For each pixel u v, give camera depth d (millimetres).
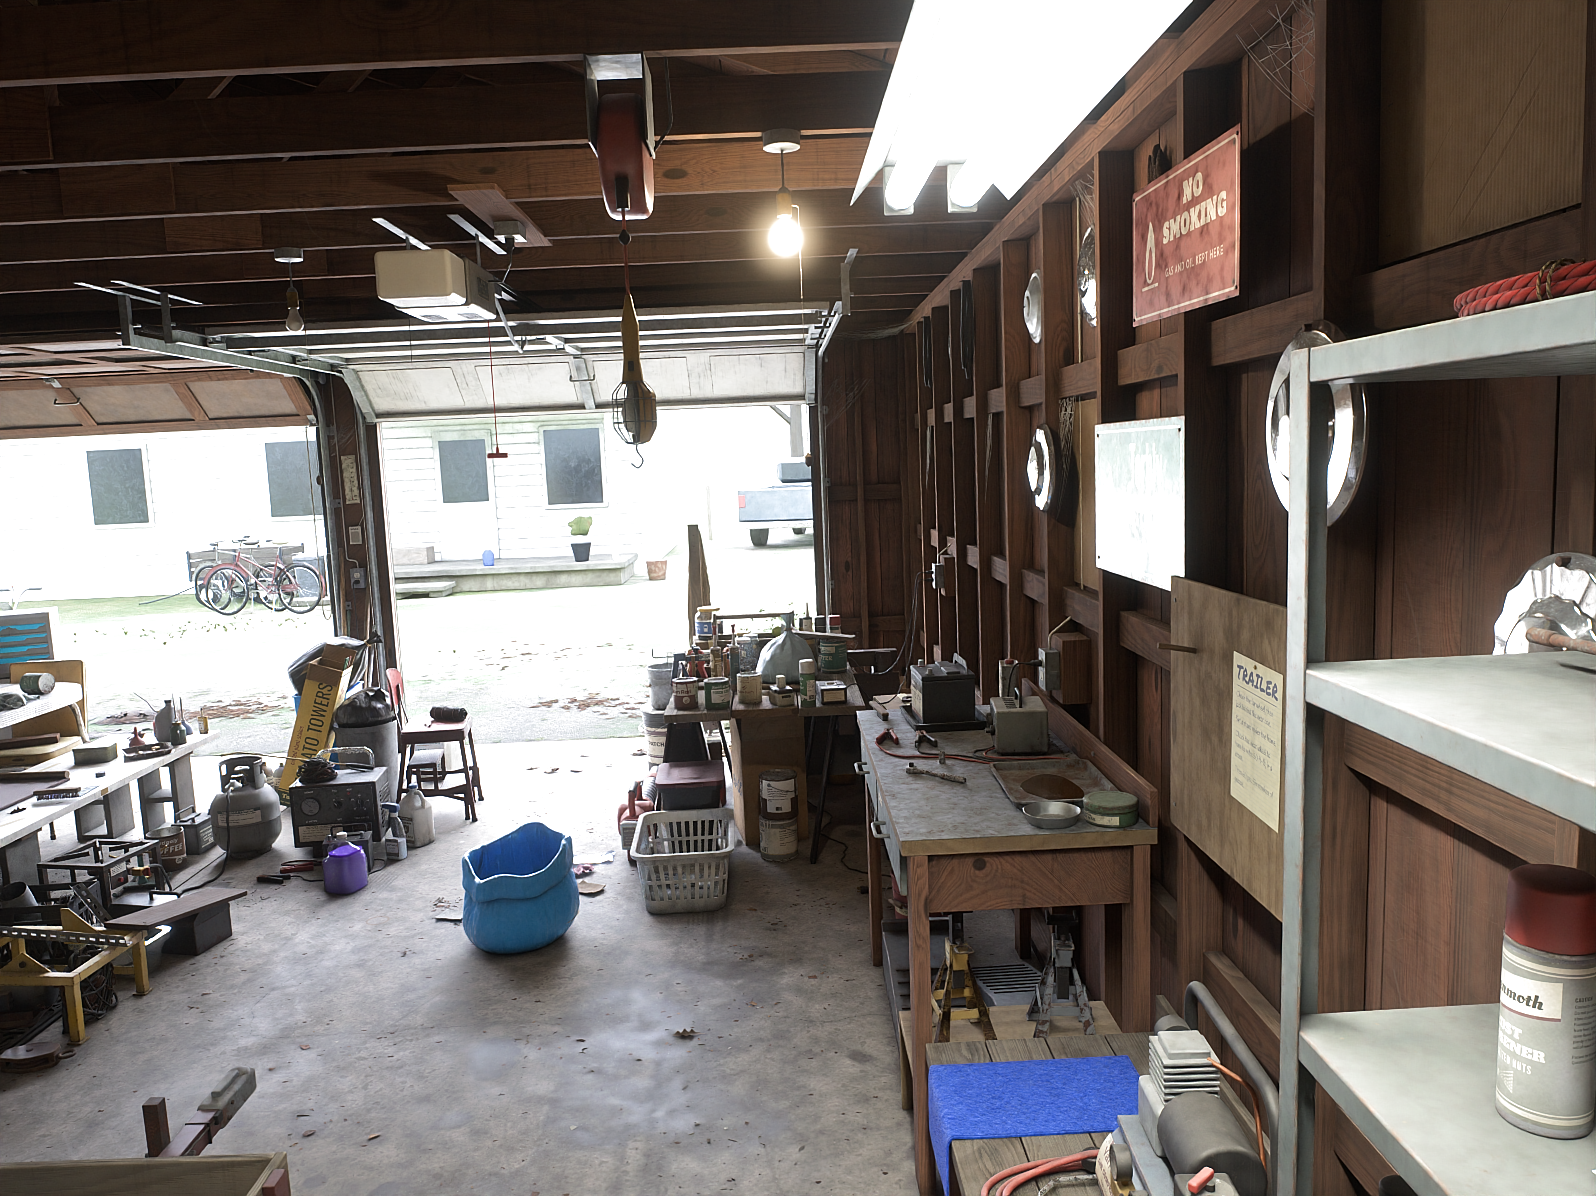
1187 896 2528
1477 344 749
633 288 5899
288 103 2862
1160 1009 2649
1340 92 1733
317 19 2265
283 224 4070
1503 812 1451
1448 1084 962
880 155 1314
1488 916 1565
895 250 4714
